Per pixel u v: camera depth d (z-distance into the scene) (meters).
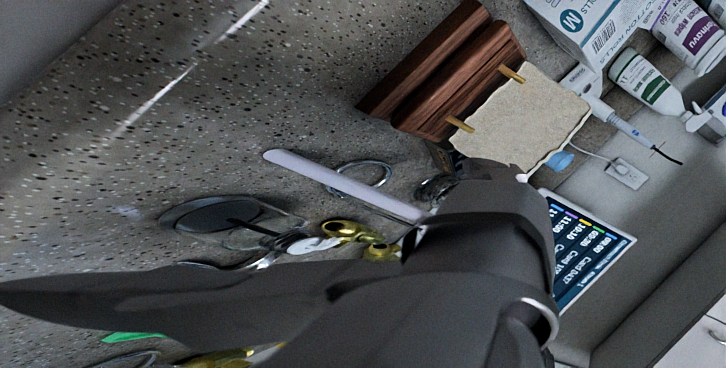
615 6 0.273
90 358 0.213
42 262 0.151
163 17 0.129
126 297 0.066
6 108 0.124
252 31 0.144
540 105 0.268
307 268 0.082
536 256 0.099
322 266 0.084
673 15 0.481
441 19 0.214
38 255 0.148
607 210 0.755
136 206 0.163
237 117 0.166
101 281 0.068
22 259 0.144
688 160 0.787
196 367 0.287
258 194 0.212
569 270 0.605
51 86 0.125
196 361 0.293
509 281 0.076
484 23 0.233
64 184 0.137
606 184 0.737
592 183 0.726
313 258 0.320
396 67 0.216
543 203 0.128
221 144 0.170
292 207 0.245
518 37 0.292
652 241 0.817
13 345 0.170
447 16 0.216
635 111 0.695
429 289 0.062
